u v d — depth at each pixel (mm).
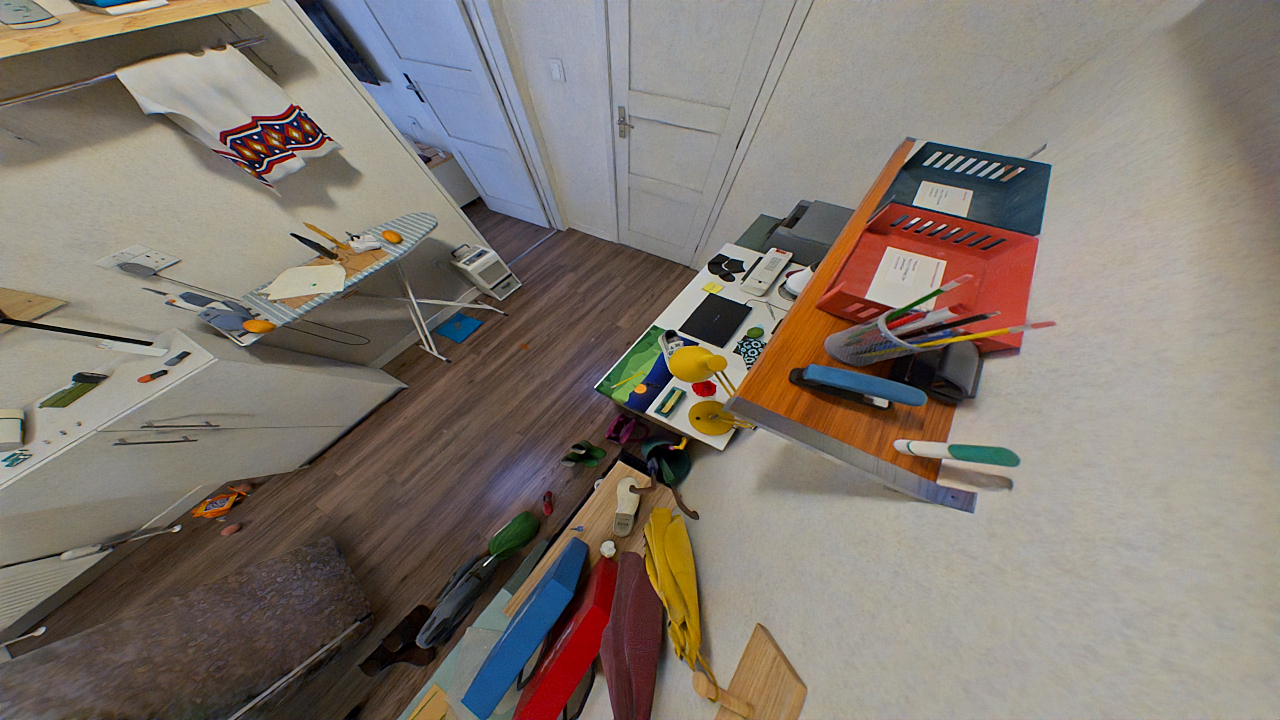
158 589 1269
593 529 900
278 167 873
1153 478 197
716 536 616
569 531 899
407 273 1544
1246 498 165
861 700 244
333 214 1136
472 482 1458
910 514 314
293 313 988
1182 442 197
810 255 1182
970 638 217
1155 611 165
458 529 1358
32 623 1210
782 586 389
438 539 1340
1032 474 251
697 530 708
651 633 473
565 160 1751
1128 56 549
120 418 825
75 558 1137
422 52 1389
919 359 369
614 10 991
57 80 619
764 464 653
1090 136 485
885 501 348
